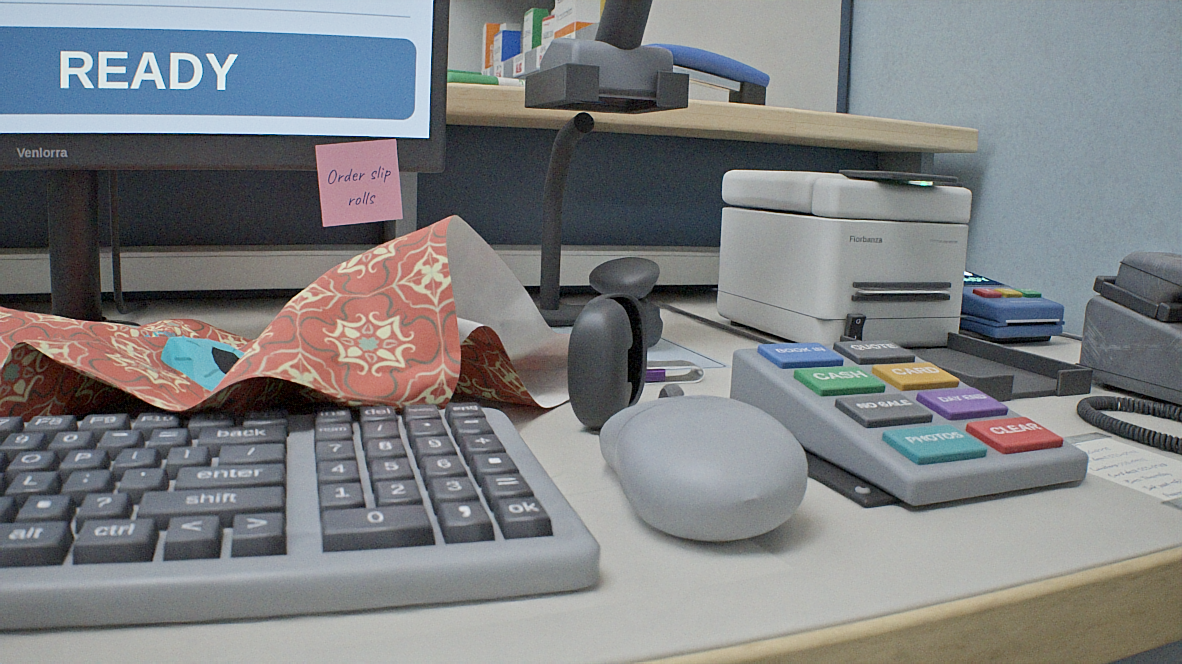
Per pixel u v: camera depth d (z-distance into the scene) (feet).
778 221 2.130
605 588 0.833
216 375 1.399
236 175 2.511
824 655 0.753
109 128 1.610
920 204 2.012
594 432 1.351
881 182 1.982
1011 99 2.778
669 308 2.594
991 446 1.138
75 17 1.551
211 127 1.677
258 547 0.757
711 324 2.351
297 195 2.582
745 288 2.288
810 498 1.092
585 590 0.827
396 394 1.154
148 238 2.455
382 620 0.750
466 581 0.781
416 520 0.811
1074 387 1.691
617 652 0.716
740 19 3.372
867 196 1.957
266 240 2.573
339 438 1.015
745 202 2.286
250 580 0.724
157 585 0.700
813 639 0.749
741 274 2.305
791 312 2.089
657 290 3.033
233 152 1.703
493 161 2.766
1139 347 1.653
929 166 3.040
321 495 0.854
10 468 0.849
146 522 0.759
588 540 0.836
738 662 0.722
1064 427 1.450
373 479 0.911
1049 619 0.855
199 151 1.680
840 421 1.183
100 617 0.686
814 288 1.997
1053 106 2.613
